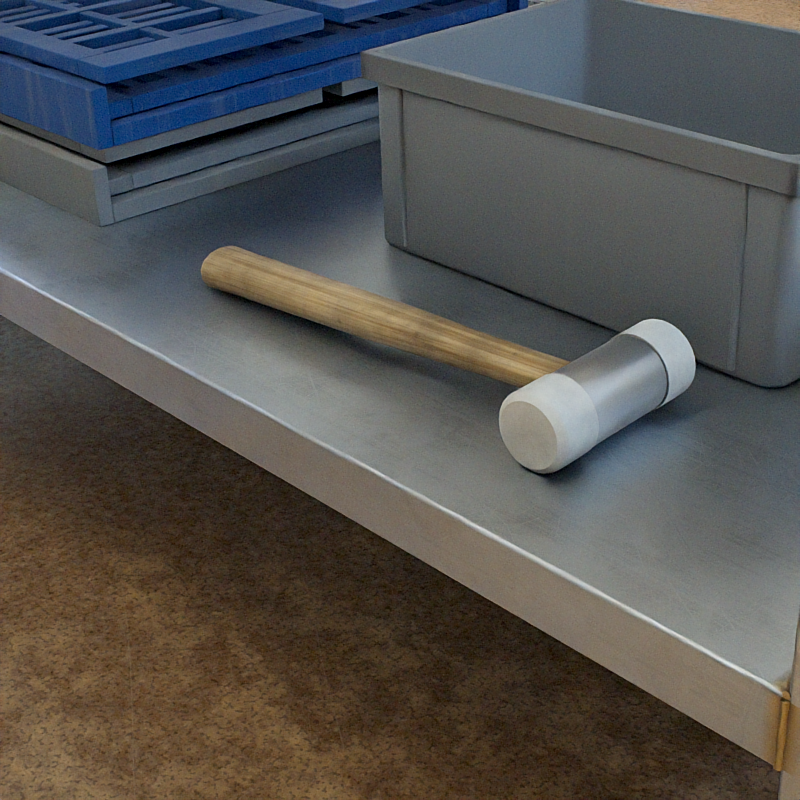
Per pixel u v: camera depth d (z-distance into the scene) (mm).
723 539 605
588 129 739
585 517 623
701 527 613
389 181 878
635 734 828
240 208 971
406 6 1067
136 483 1092
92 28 1029
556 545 605
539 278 809
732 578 580
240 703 863
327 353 773
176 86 963
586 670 880
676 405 709
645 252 744
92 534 1032
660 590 575
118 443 1147
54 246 922
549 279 803
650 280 748
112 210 951
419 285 848
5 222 963
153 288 857
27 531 1038
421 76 819
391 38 1080
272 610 944
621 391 661
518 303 821
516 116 774
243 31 978
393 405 719
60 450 1140
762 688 524
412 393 729
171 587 971
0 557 1010
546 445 641
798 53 857
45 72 948
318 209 965
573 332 785
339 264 880
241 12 1034
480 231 832
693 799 781
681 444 675
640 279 753
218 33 975
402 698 862
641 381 670
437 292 838
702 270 720
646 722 836
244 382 746
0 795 802
